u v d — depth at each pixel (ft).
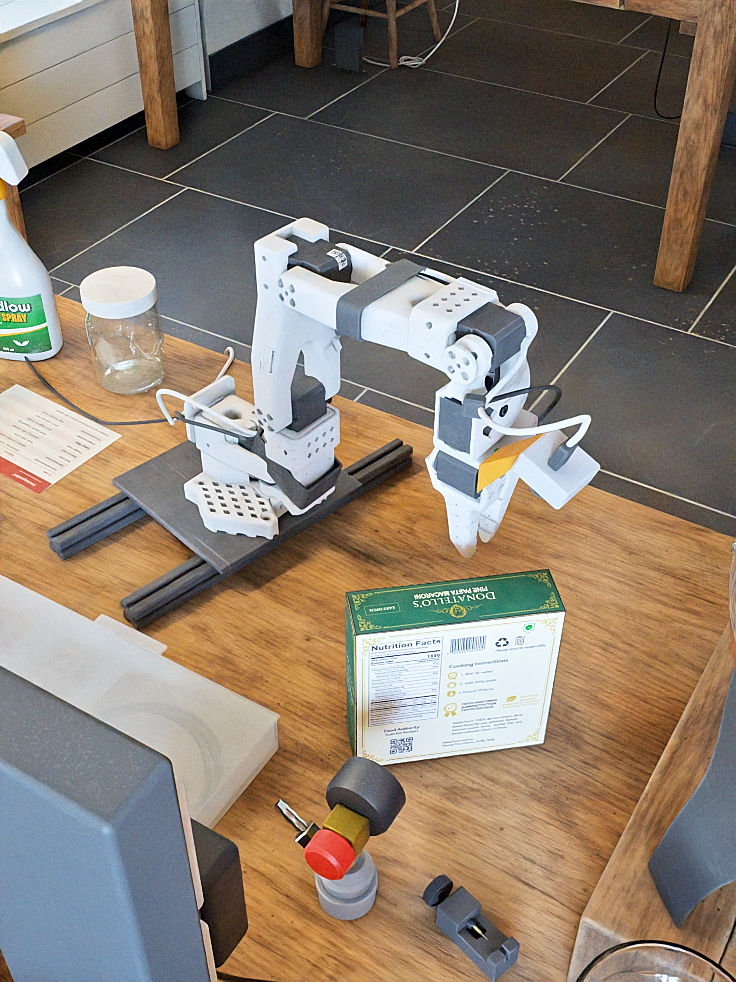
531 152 11.621
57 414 3.457
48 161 11.462
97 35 10.960
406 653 2.253
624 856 2.037
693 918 1.946
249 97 12.737
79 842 1.248
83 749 1.272
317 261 2.373
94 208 10.676
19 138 10.558
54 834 1.275
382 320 2.239
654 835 2.069
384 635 2.209
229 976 2.023
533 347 8.873
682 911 1.906
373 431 3.396
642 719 2.578
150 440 3.363
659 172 11.262
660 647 2.743
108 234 10.285
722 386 8.471
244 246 10.114
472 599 2.270
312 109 12.476
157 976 1.423
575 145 11.751
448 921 2.147
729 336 8.992
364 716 2.359
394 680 2.300
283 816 2.181
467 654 2.285
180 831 1.339
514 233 10.297
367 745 2.424
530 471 2.098
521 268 9.813
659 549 3.005
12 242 3.451
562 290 9.532
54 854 1.312
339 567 2.954
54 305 3.631
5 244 3.440
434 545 3.017
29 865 1.381
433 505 3.140
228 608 2.842
